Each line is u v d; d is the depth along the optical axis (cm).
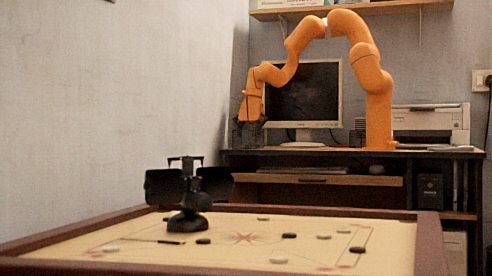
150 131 194.9
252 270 91.4
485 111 275.4
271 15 283.6
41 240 118.9
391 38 285.3
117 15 174.3
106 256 111.1
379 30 286.7
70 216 152.0
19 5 133.7
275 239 126.2
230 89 275.1
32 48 137.6
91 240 126.6
